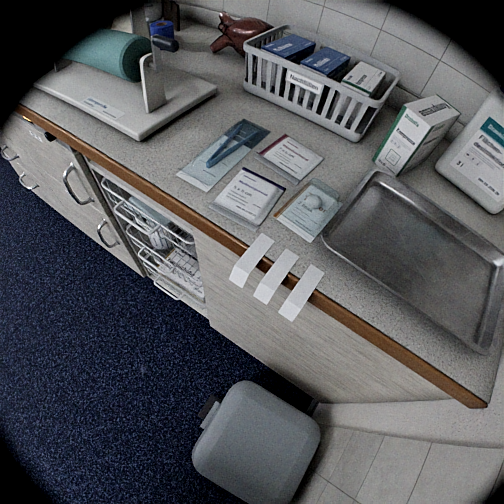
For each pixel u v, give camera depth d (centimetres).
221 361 119.0
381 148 49.3
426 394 47.8
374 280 40.5
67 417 99.9
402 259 43.1
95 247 132.1
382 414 62.0
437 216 47.4
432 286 41.8
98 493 90.5
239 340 103.0
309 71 45.9
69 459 93.6
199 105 52.3
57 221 134.9
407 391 51.6
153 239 87.9
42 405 99.8
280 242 41.2
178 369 114.9
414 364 37.7
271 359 96.8
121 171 43.7
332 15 54.0
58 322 114.6
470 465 30.7
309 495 64.9
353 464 57.2
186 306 126.8
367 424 65.3
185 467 100.0
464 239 46.9
